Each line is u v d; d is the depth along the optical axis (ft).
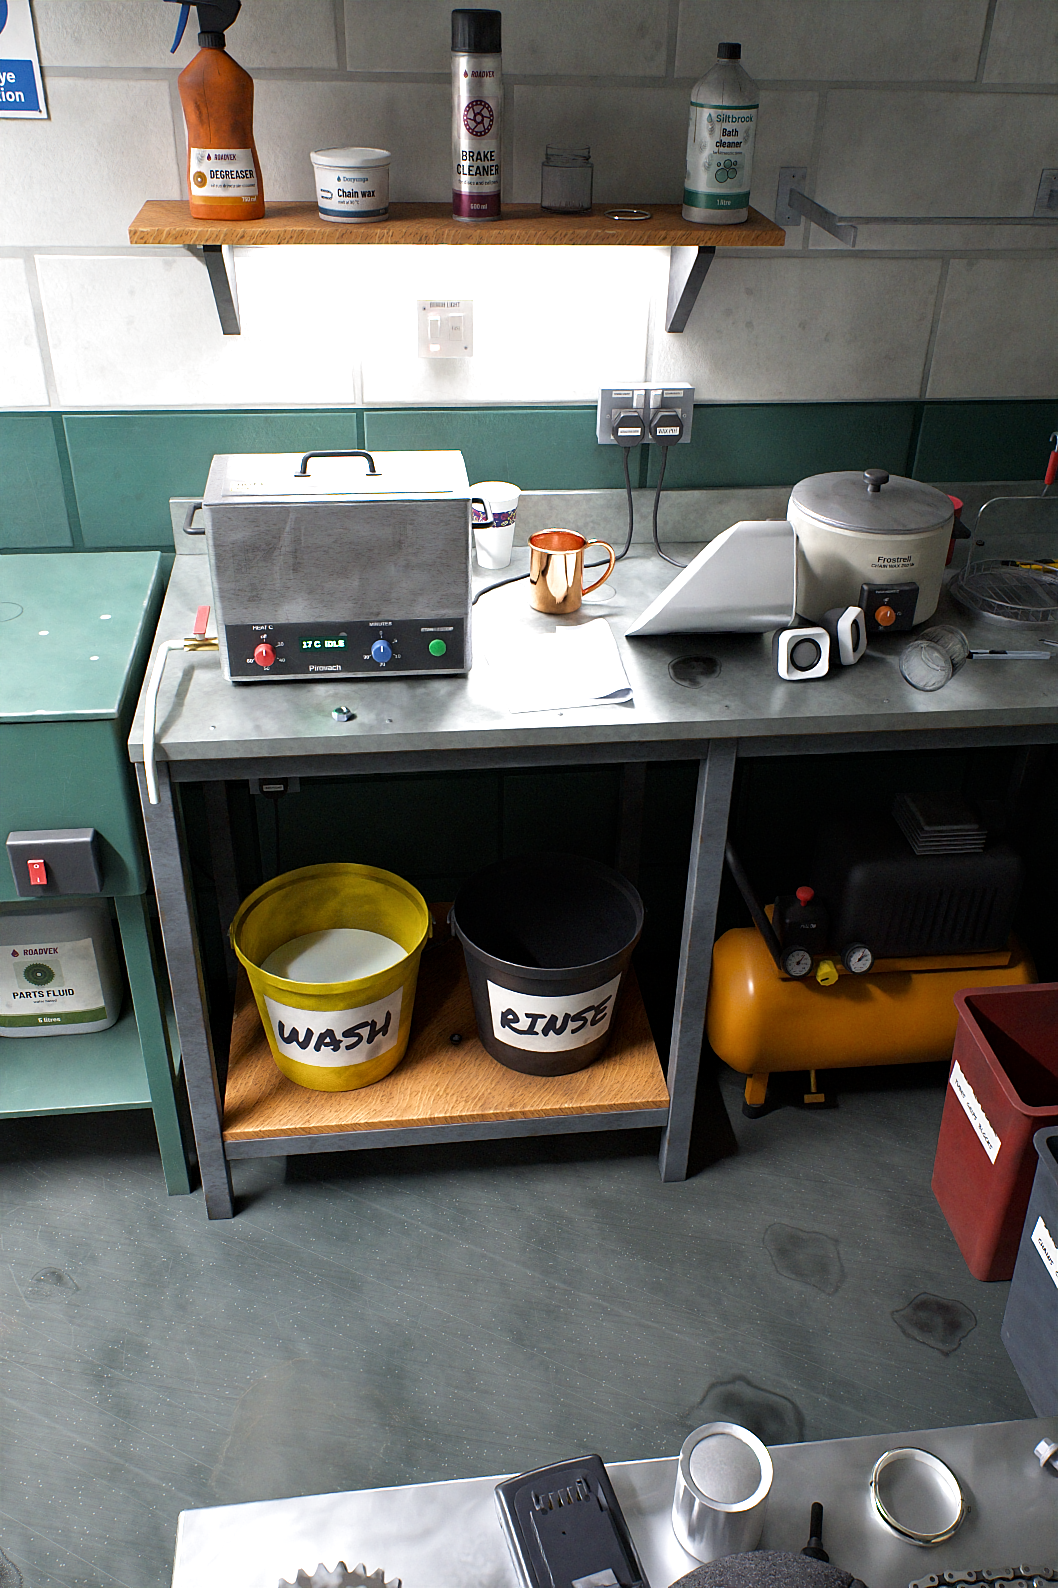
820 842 7.365
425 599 5.731
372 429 6.889
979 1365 6.511
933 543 6.225
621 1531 2.882
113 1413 6.186
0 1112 6.766
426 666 5.896
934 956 7.332
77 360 6.528
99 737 5.644
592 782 8.218
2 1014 7.101
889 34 6.207
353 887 7.338
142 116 6.011
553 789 8.210
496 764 5.821
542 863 7.457
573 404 6.954
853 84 6.308
